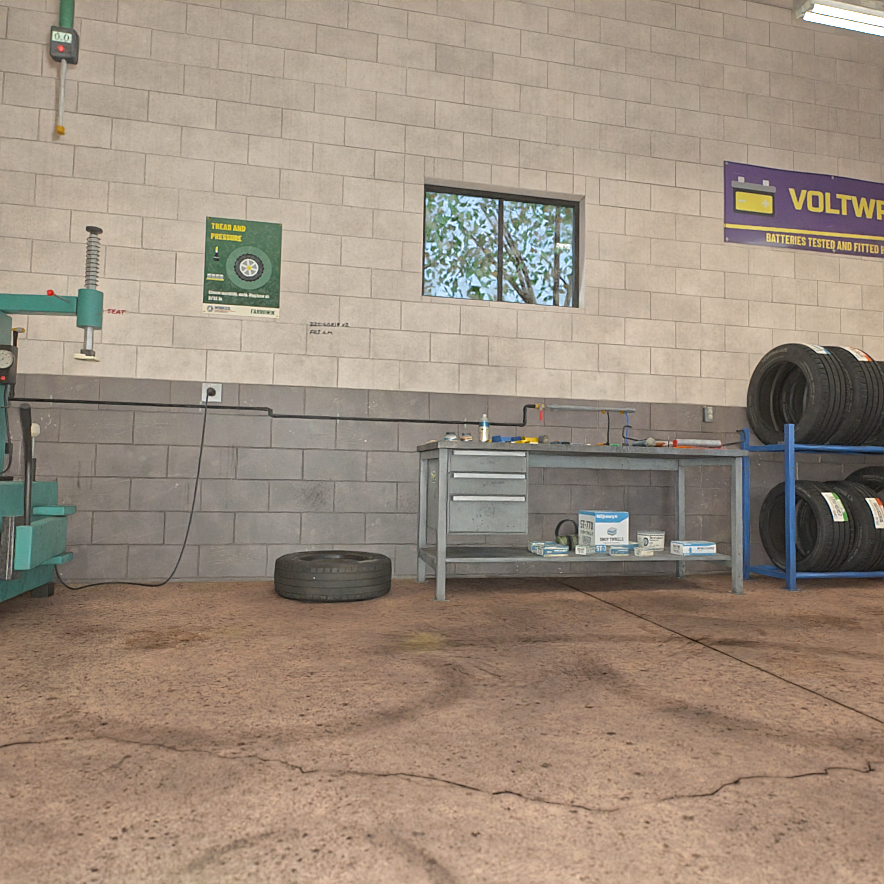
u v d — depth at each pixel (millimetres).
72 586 3606
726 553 4567
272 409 3905
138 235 3856
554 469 4330
